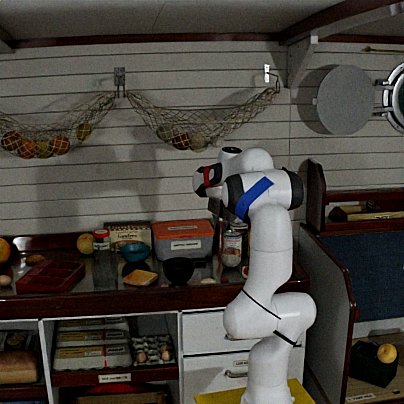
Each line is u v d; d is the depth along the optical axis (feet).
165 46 8.175
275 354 5.375
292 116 8.717
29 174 8.399
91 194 8.616
